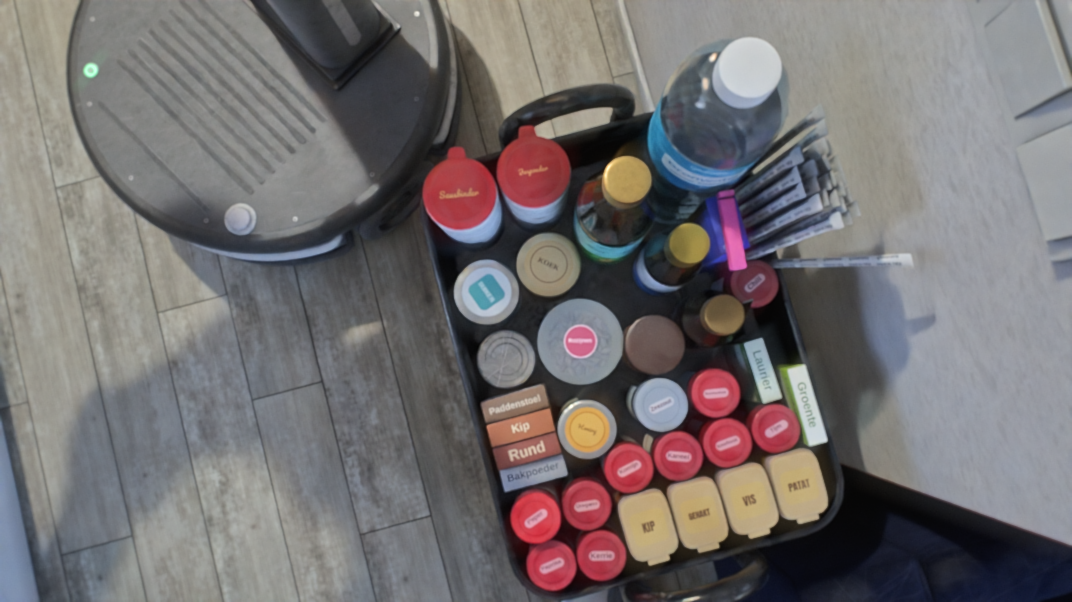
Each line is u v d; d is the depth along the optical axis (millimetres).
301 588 1449
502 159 684
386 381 1479
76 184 1513
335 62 1217
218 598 1449
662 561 739
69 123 1523
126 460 1470
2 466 1444
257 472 1467
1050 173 437
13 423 1477
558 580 704
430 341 1484
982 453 619
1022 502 580
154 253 1501
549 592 723
